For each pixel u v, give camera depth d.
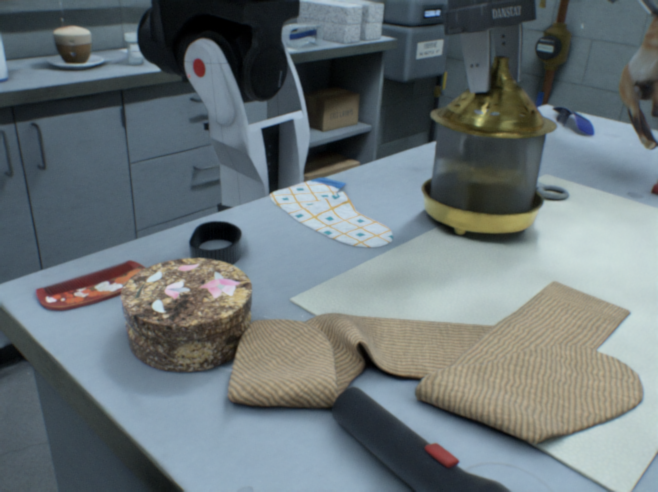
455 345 0.511
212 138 1.055
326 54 2.190
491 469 0.404
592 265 0.658
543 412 0.440
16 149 1.556
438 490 0.353
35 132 1.575
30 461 1.499
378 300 0.574
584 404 0.455
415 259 0.649
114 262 0.617
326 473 0.394
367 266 0.631
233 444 0.412
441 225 0.727
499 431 0.435
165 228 1.981
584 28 2.718
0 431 1.579
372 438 0.394
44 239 1.695
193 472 0.389
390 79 3.044
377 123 2.614
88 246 1.802
